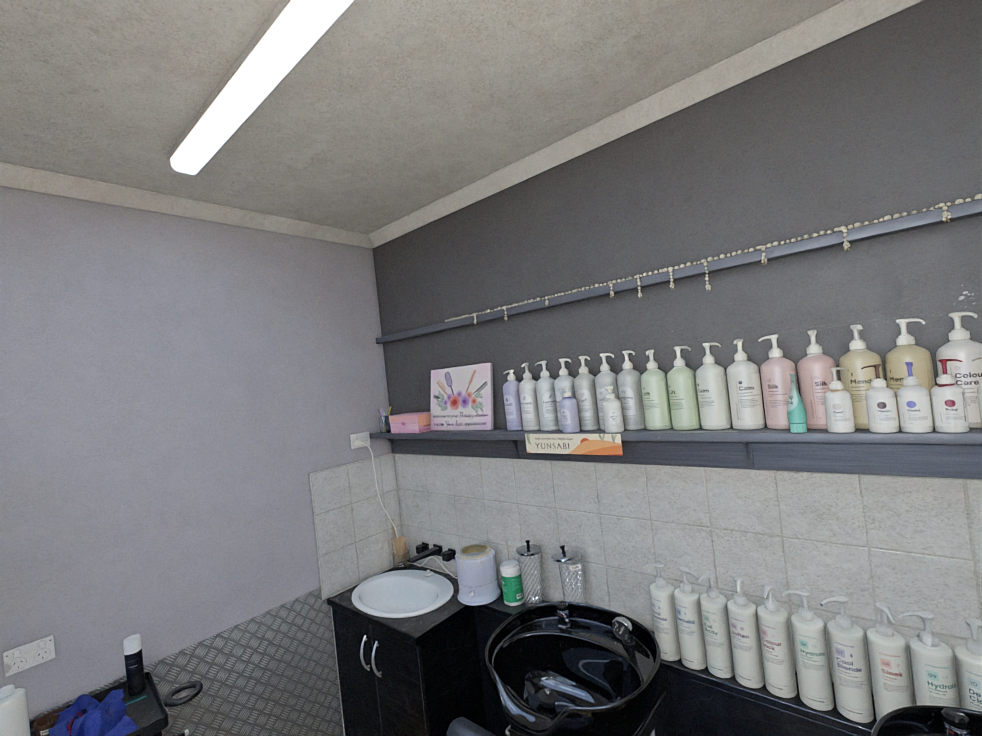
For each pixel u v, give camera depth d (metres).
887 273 1.205
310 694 2.140
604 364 1.686
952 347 1.080
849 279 1.256
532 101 1.474
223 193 1.879
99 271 1.699
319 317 2.352
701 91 1.450
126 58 1.114
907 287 1.181
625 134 1.636
